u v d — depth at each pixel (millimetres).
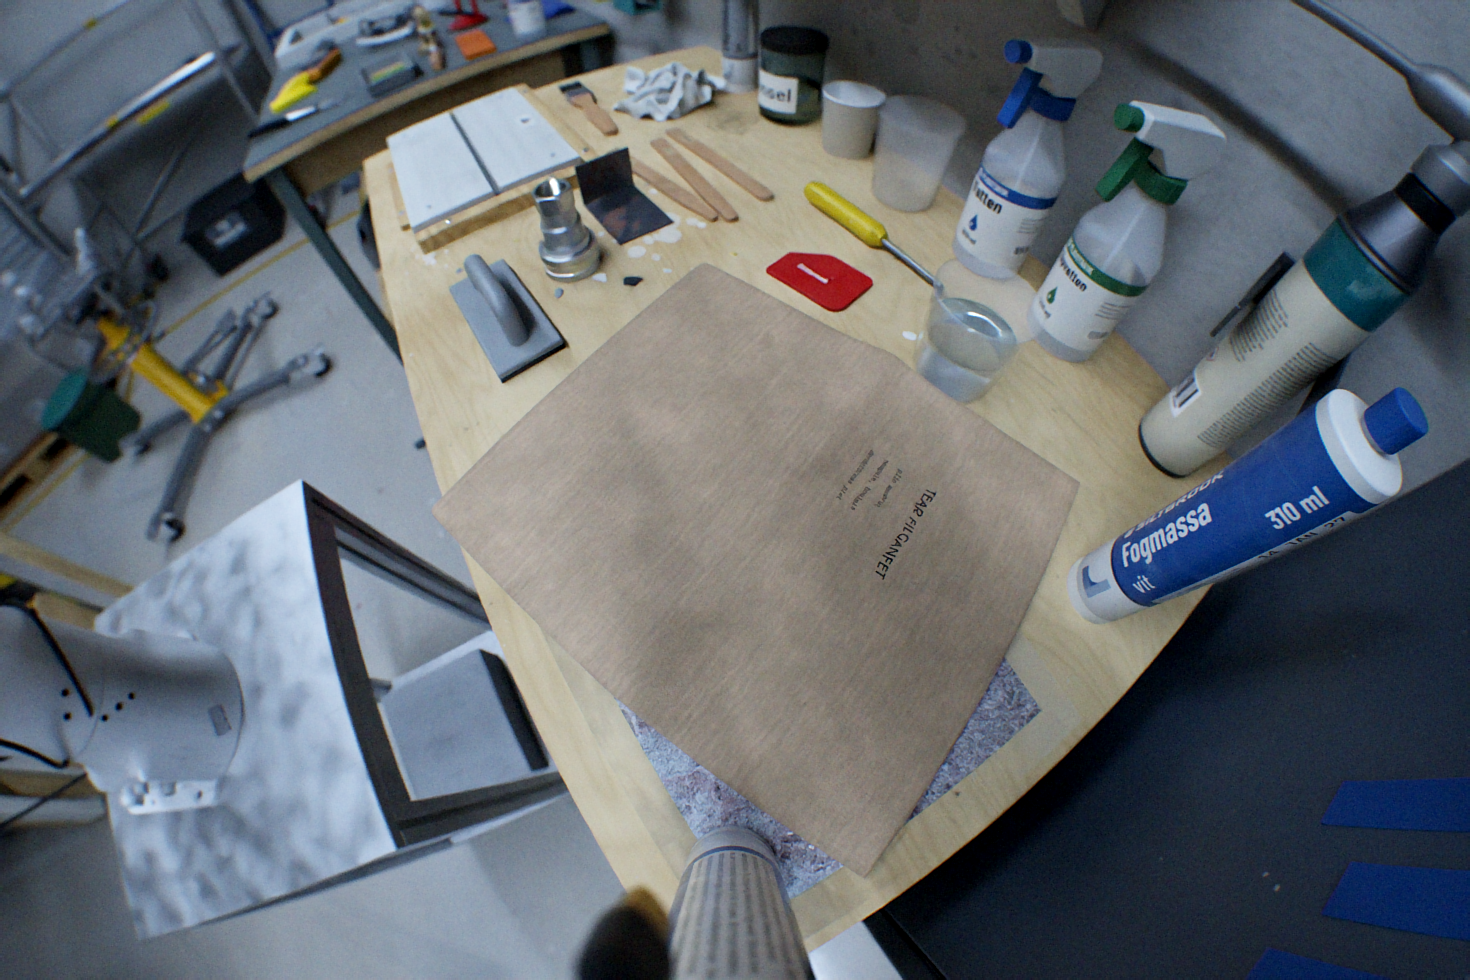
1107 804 256
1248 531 171
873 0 433
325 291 1781
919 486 345
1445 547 144
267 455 1426
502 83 1002
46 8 713
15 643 167
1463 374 152
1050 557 319
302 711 359
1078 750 355
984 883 269
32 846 735
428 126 578
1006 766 266
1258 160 230
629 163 484
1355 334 176
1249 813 153
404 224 495
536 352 394
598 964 51
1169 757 247
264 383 1444
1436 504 171
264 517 444
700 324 411
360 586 1231
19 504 1357
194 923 256
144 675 271
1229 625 324
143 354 1116
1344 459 120
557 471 353
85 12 859
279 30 1434
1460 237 126
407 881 906
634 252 461
